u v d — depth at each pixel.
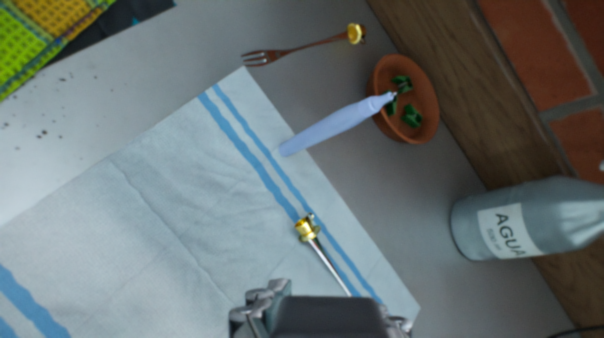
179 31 0.372
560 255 0.593
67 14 0.306
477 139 0.562
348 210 0.436
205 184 0.350
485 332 0.522
